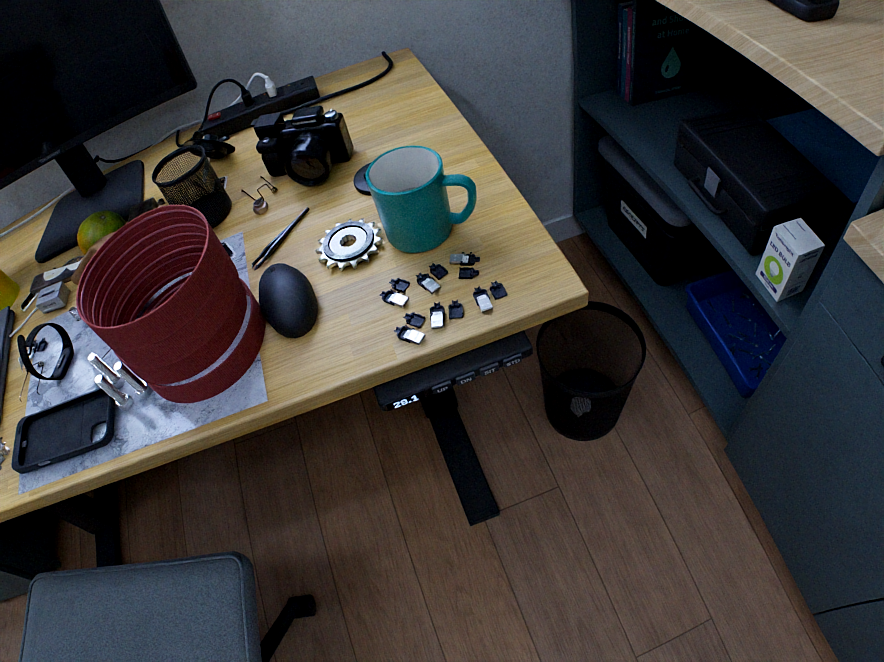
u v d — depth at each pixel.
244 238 0.703
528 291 0.572
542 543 1.120
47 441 0.562
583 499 1.157
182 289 0.462
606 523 1.117
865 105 0.436
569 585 1.059
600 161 1.347
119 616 0.707
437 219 0.595
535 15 1.013
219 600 0.713
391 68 0.890
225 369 0.550
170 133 0.919
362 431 1.349
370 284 0.616
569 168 1.387
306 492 1.281
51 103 0.660
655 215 1.141
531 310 0.558
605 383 1.300
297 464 1.327
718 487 1.105
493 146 1.262
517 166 1.332
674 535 1.070
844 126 0.456
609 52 1.088
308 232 0.685
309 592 1.141
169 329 0.473
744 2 0.594
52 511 1.113
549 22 1.034
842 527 0.691
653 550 1.062
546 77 1.146
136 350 0.482
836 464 0.680
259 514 1.267
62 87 0.650
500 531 1.152
